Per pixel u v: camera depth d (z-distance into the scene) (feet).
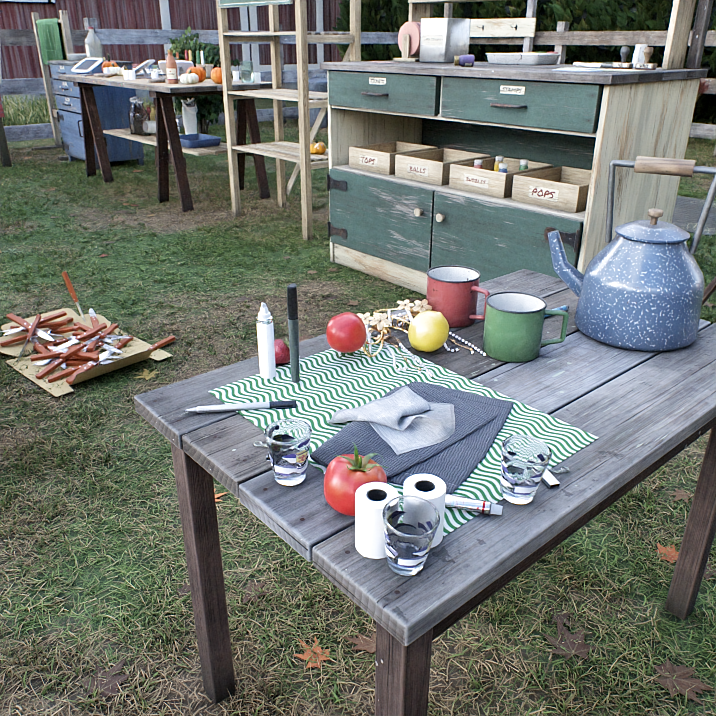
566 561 4.644
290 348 2.994
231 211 14.038
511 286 4.294
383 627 1.895
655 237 3.281
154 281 9.906
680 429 2.728
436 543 2.081
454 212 8.577
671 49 7.522
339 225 10.402
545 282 4.367
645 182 7.780
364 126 10.406
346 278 10.134
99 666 3.850
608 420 2.787
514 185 8.038
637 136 7.332
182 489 3.098
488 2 29.050
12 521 4.975
